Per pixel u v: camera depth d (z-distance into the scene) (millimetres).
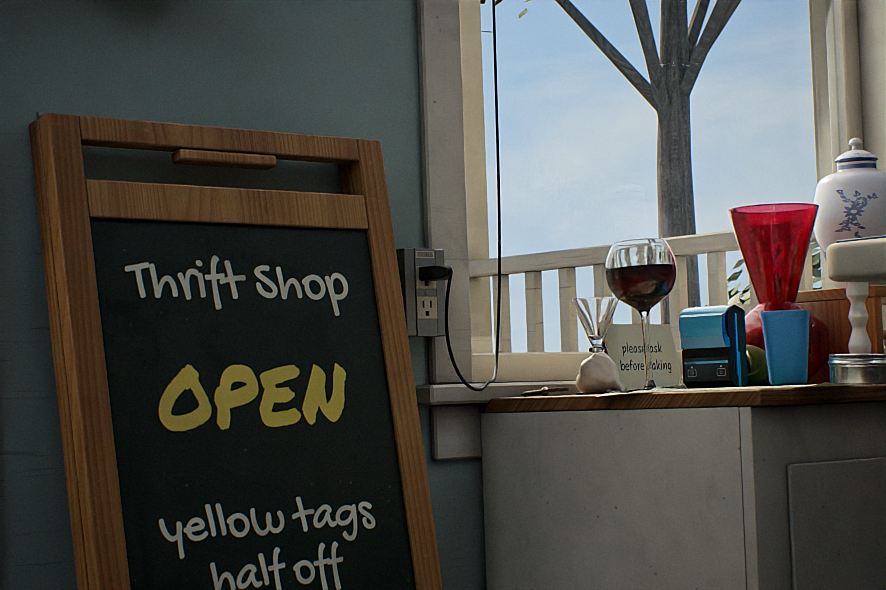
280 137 2295
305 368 2246
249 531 2141
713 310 2521
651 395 2293
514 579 2473
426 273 2412
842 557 2262
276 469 2185
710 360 2523
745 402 2182
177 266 2159
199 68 2279
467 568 2512
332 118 2410
